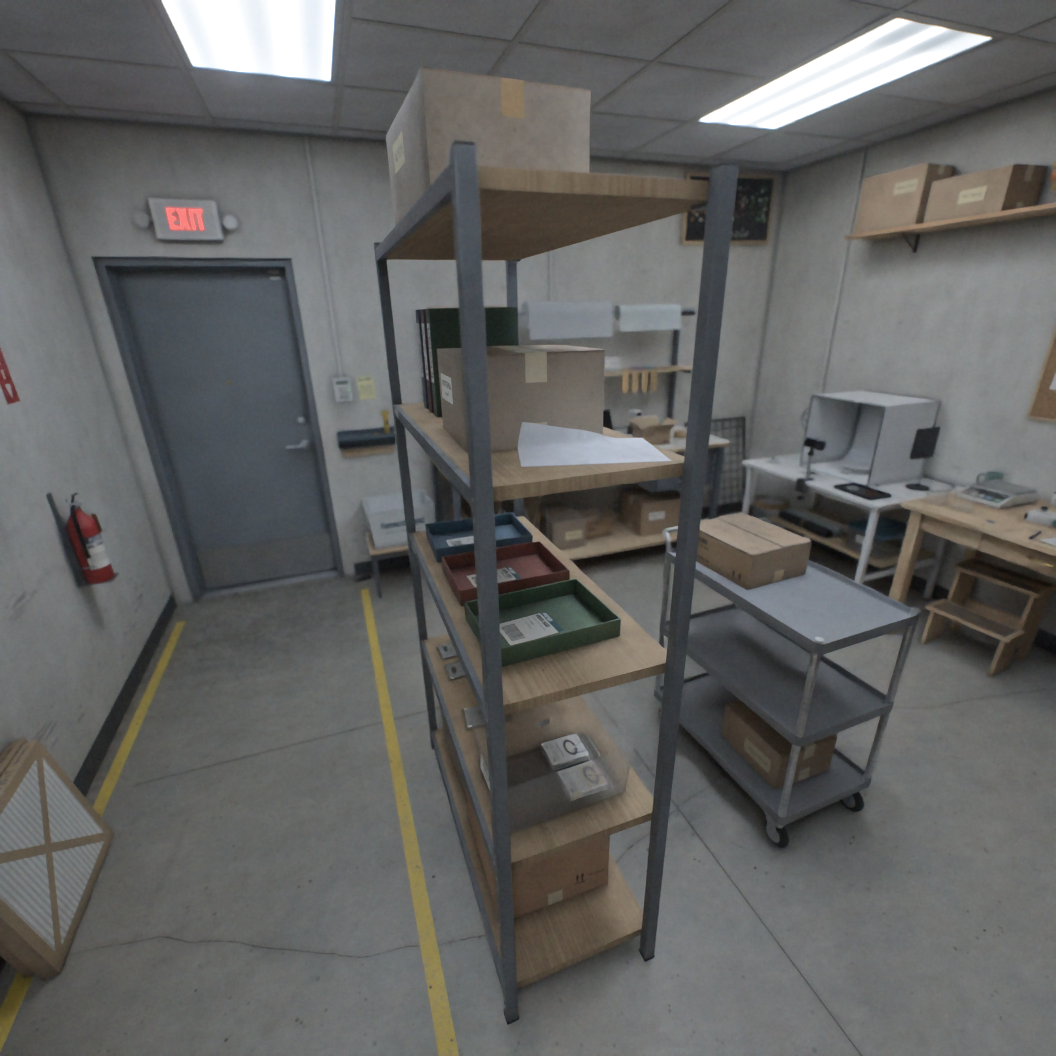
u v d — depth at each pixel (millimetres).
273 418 3590
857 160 3549
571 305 3585
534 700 1129
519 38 2008
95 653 2466
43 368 2408
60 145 2692
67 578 2329
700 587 3723
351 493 3791
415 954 1620
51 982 1572
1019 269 2829
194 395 3390
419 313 1616
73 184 2757
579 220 1042
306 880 1841
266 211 3070
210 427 3482
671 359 4297
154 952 1641
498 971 1484
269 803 2138
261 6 1781
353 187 3173
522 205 885
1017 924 1661
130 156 2794
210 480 3589
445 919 1712
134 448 3248
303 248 3192
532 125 1110
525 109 1095
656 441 3794
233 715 2620
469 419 846
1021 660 2881
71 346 2715
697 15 1886
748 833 1969
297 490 3803
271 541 3862
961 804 2063
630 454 1114
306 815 2082
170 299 3180
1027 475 2931
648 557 4195
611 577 3893
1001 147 2823
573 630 1268
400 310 3490
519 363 1123
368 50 2077
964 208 2799
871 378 3684
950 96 2677
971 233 3007
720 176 845
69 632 2277
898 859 1864
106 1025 1473
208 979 1571
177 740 2471
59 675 2154
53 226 2727
